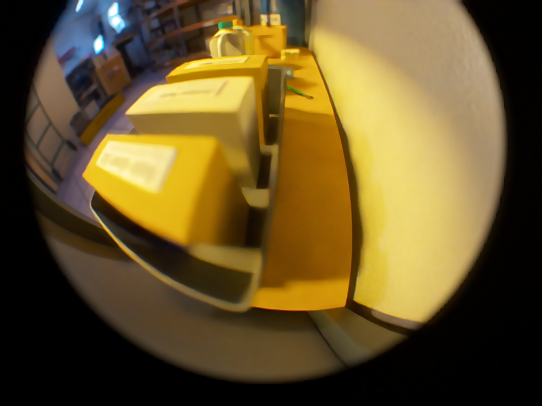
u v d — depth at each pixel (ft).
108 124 2.703
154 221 0.202
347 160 1.189
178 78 0.742
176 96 0.509
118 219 0.463
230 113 0.429
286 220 0.764
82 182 1.346
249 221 0.754
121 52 4.016
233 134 0.504
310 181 0.923
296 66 2.307
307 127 1.263
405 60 0.411
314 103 1.513
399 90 0.509
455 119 0.174
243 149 0.567
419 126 0.381
